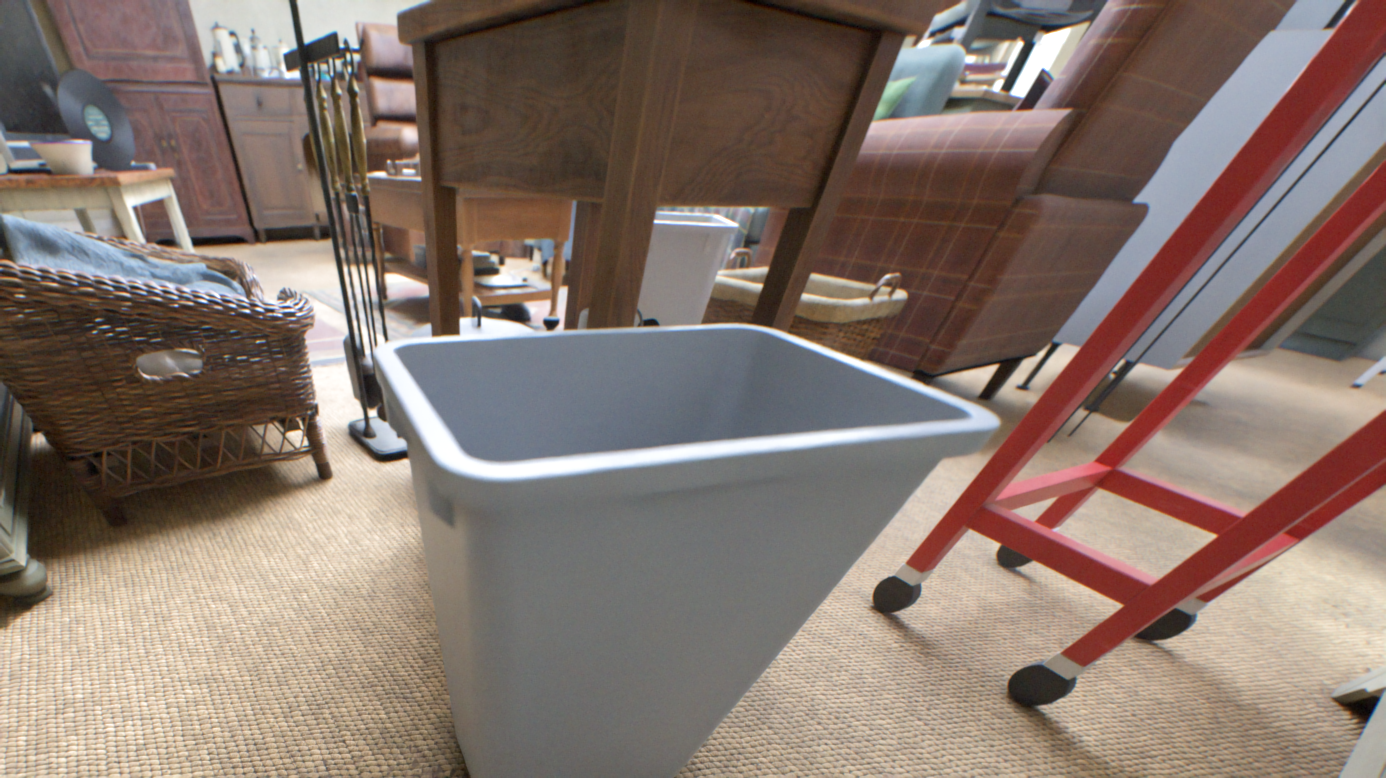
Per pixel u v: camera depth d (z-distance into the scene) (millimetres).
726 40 359
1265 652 818
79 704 682
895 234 1265
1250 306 620
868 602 874
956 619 849
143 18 2905
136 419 870
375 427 1301
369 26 2671
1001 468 643
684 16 331
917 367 1352
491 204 1699
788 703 710
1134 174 1181
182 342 822
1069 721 700
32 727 655
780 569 319
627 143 382
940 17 2189
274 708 684
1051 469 1295
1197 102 1070
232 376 896
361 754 636
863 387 321
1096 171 1104
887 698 721
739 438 429
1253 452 1454
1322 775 649
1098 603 895
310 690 707
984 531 684
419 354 338
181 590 856
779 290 553
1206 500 720
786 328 589
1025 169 1022
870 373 315
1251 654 813
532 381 373
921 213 1207
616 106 376
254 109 3386
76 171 1868
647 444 442
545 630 299
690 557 284
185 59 3099
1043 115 989
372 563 919
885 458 248
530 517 229
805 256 527
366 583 878
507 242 3214
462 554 265
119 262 822
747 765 637
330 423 1373
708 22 346
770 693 722
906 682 744
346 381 1620
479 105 501
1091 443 1437
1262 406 1787
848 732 677
